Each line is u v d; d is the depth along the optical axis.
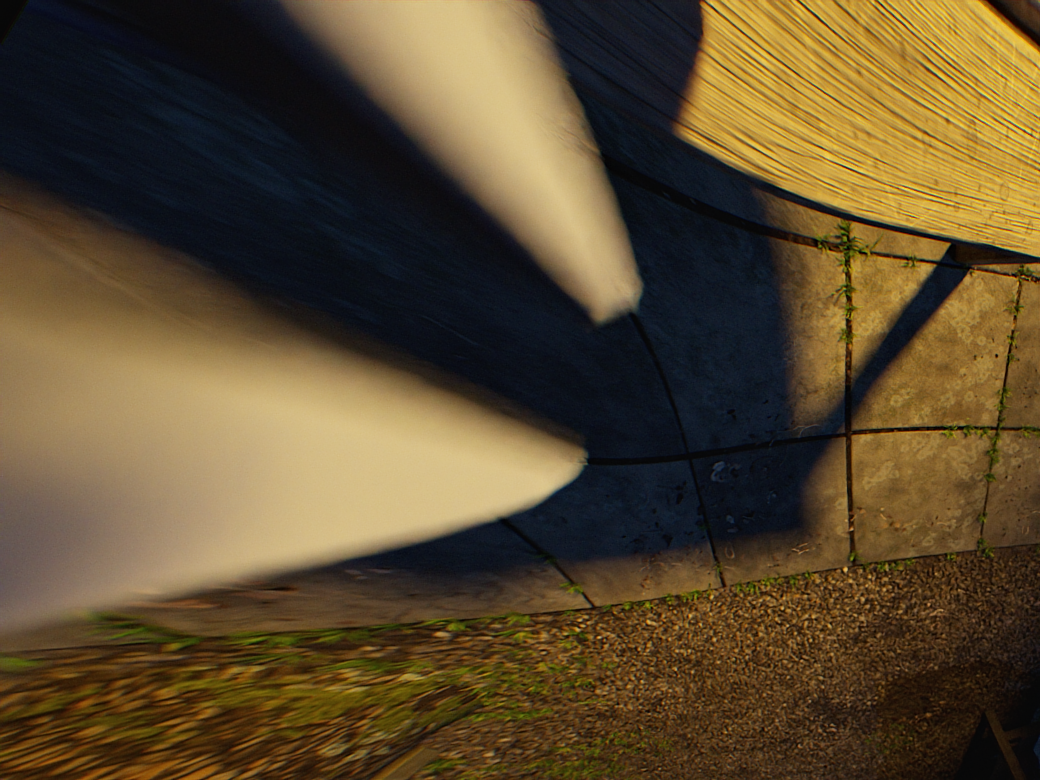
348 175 0.593
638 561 1.005
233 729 0.888
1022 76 0.242
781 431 0.957
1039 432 1.254
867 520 1.253
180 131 0.577
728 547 1.113
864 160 0.235
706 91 0.210
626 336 0.703
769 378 0.851
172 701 0.893
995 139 0.250
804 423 0.969
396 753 0.998
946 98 0.234
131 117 0.573
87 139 0.579
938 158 0.245
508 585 0.929
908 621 1.631
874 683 1.810
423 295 0.645
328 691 0.953
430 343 0.672
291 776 0.894
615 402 0.758
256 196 0.599
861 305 0.815
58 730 0.850
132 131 0.577
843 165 0.233
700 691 1.451
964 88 0.235
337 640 0.919
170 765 0.848
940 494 1.288
